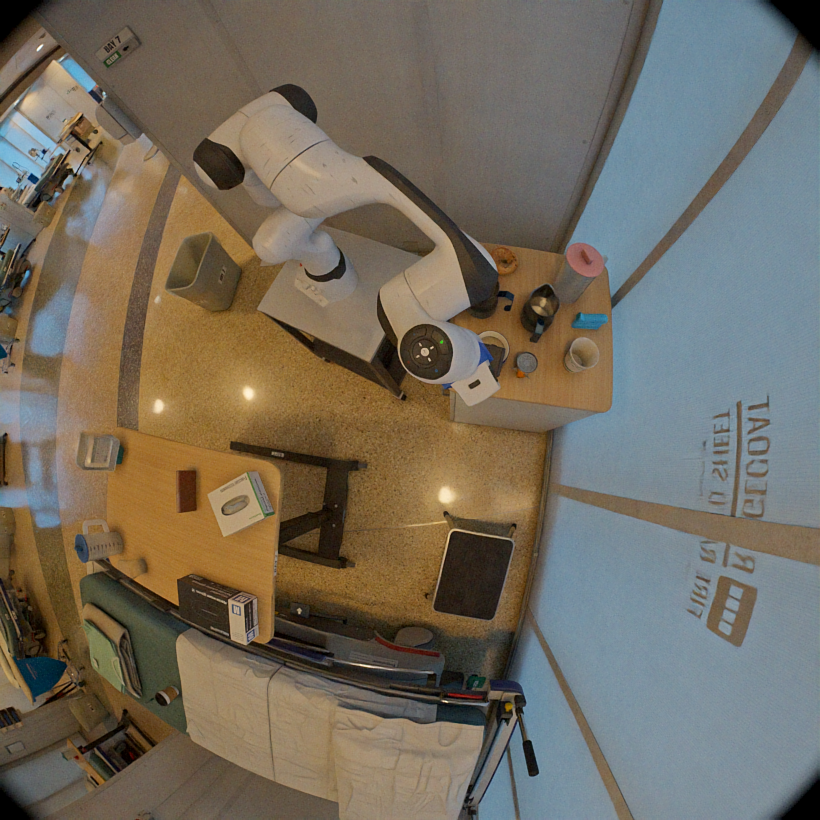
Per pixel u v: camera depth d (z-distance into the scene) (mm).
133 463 873
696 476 446
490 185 1149
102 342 2063
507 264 845
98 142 3240
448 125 876
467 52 567
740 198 274
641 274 676
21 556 2059
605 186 835
